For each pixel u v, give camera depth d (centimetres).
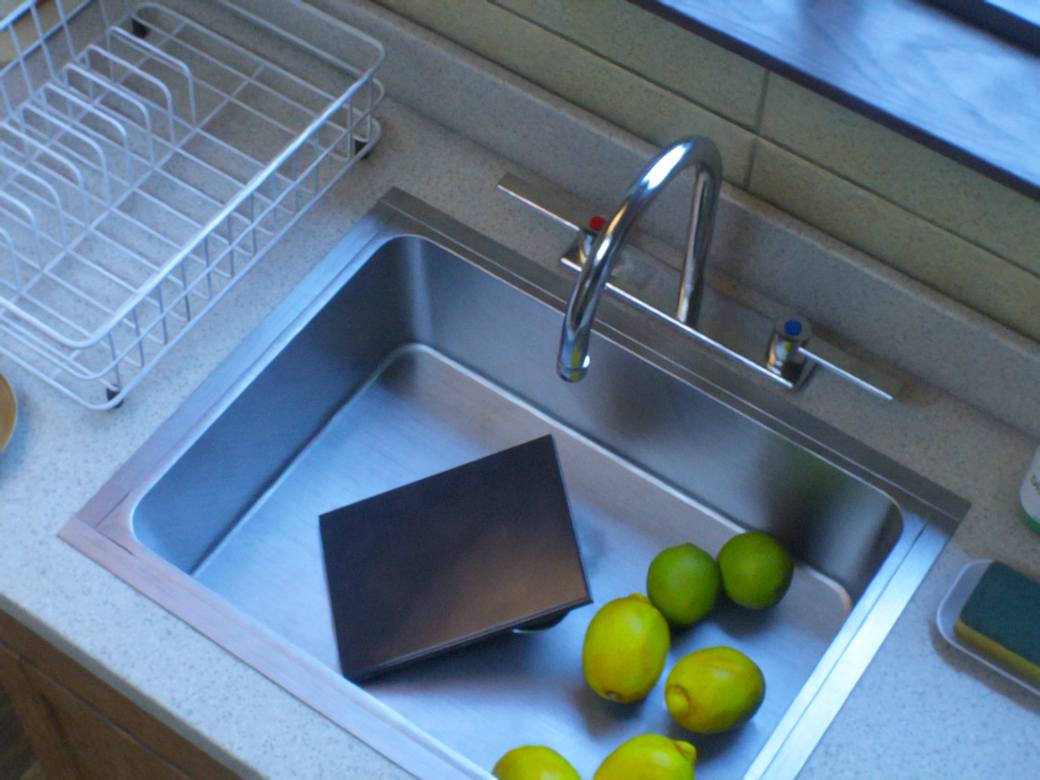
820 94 145.9
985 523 155.3
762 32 147.8
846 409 161.8
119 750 178.3
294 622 165.3
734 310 166.3
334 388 175.9
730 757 158.6
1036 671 145.0
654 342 165.4
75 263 169.6
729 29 147.9
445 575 163.1
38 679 174.4
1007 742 143.8
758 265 166.2
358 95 182.4
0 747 233.6
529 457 166.4
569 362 144.4
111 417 159.9
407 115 180.9
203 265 169.7
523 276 169.4
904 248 156.3
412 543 165.9
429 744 142.7
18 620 152.3
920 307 157.1
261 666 146.3
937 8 149.8
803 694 145.7
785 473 162.9
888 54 146.7
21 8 171.1
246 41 186.4
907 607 150.6
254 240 164.9
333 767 141.7
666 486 174.1
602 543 170.6
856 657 147.7
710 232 157.7
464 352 180.2
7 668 178.8
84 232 169.0
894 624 149.5
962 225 150.2
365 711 144.2
